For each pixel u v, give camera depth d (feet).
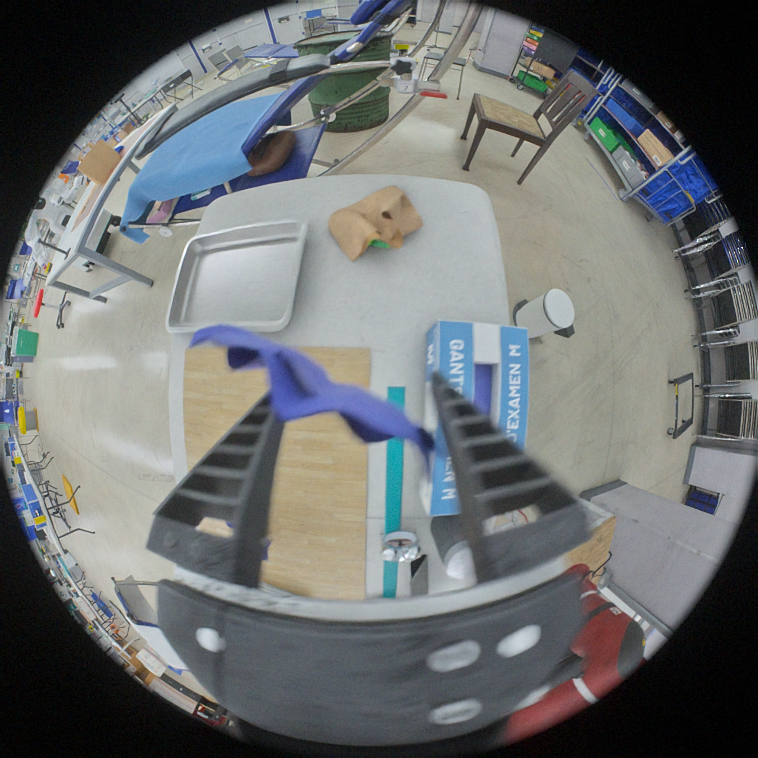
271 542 1.138
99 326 3.627
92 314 3.639
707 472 2.300
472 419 0.256
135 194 1.461
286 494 1.148
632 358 3.632
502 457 0.247
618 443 3.577
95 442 3.531
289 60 0.465
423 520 1.155
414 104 1.072
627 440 3.578
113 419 3.559
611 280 3.682
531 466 0.209
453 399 0.309
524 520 3.537
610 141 2.663
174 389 1.171
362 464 1.155
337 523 1.145
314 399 0.303
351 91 2.512
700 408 3.602
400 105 3.819
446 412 0.267
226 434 0.240
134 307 3.638
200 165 1.559
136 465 3.533
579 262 3.684
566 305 2.722
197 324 1.164
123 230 1.835
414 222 1.100
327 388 0.346
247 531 0.168
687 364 3.645
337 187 1.208
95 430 3.542
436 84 0.799
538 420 3.591
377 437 0.317
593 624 0.536
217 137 1.556
